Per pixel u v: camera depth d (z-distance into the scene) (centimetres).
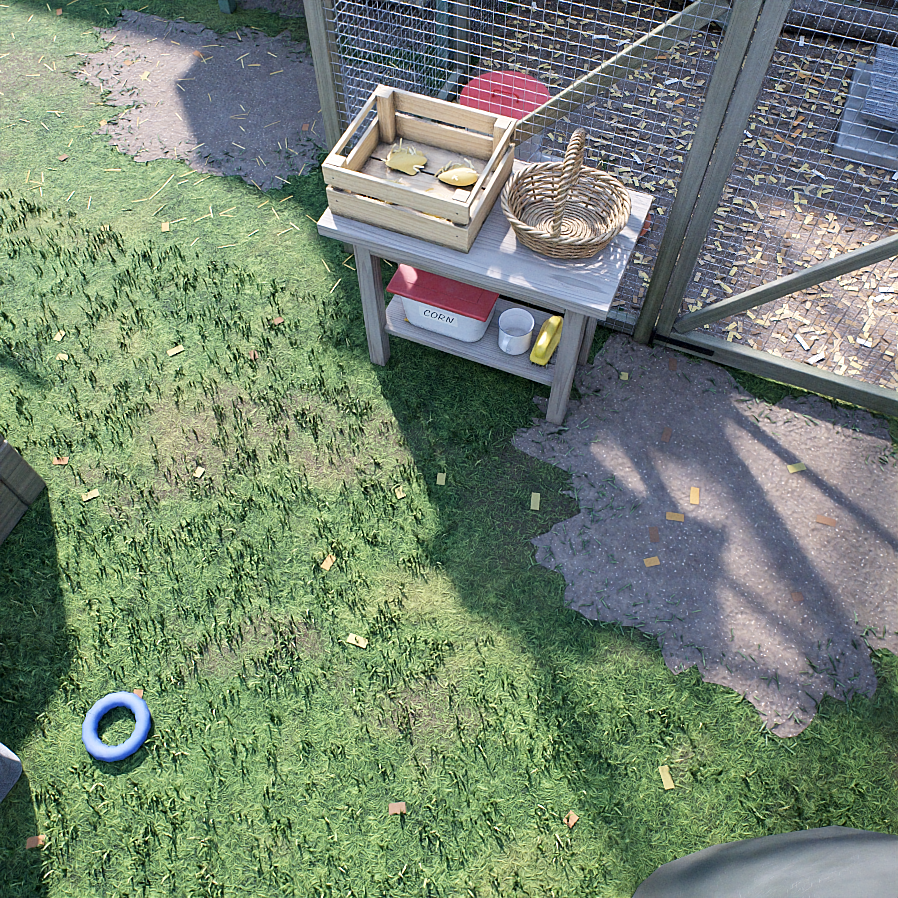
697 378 210.0
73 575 185.0
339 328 220.2
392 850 155.6
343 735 166.4
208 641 176.8
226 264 232.6
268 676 172.8
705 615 178.0
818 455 197.9
